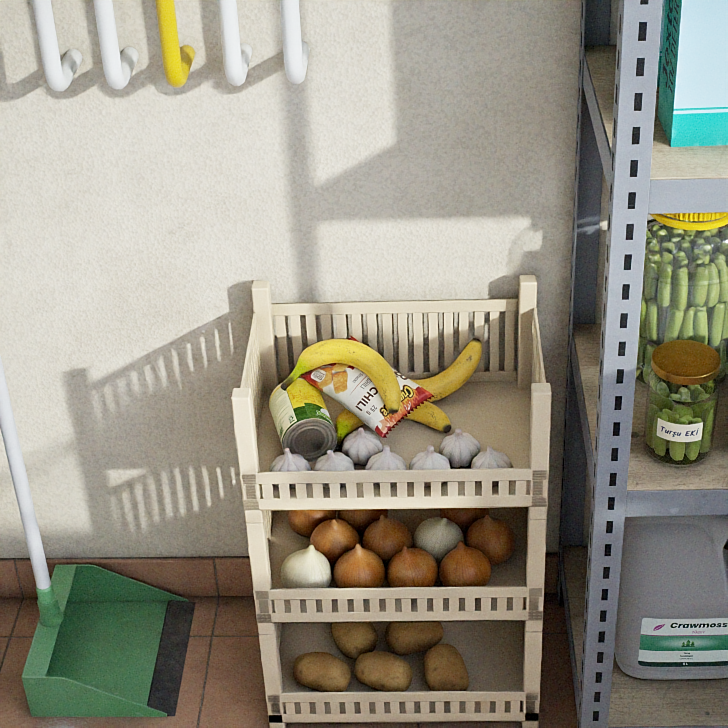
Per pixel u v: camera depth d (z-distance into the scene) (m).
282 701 2.104
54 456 2.257
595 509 1.774
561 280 2.049
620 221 1.550
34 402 2.199
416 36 1.852
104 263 2.057
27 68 1.894
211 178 1.976
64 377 2.171
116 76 1.769
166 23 1.726
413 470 1.858
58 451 2.251
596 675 1.935
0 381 1.984
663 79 1.611
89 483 2.285
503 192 1.974
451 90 1.893
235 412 1.813
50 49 1.749
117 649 2.298
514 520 2.171
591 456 1.823
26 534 2.138
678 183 1.525
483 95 1.895
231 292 2.078
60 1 1.841
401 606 2.027
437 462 1.910
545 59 1.864
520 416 2.045
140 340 2.129
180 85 1.790
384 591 1.975
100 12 1.720
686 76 1.538
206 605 2.380
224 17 1.719
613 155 1.524
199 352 2.138
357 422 2.020
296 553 2.041
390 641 2.214
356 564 2.017
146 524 2.329
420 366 2.110
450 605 1.986
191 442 2.232
